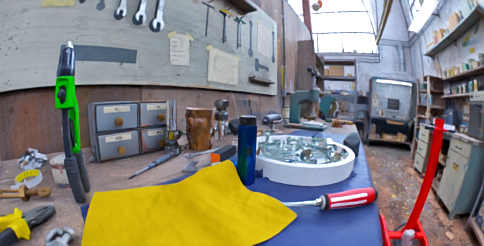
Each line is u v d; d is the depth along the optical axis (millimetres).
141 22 540
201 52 824
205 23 813
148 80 618
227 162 311
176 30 683
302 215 204
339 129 985
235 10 993
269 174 320
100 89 478
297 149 470
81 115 428
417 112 2276
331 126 1120
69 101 153
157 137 460
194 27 761
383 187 1663
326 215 197
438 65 1618
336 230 163
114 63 490
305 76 2125
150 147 443
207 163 410
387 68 3705
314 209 215
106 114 333
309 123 962
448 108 1391
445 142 1264
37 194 122
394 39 3362
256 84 1288
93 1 353
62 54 133
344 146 425
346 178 305
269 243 157
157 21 567
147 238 146
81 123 430
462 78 843
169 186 264
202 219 184
